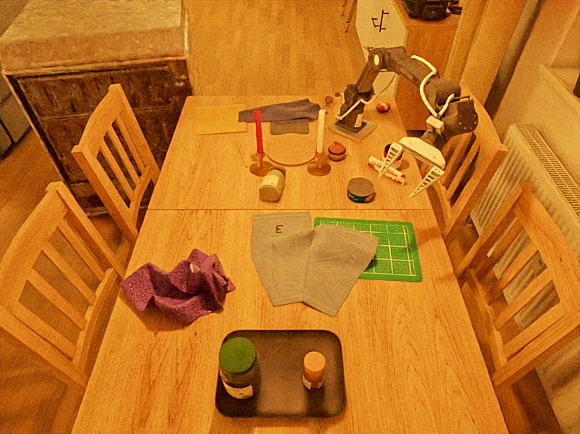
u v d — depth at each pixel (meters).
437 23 2.120
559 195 1.380
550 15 1.612
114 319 0.975
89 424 0.810
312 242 1.120
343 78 3.348
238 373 0.743
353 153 1.431
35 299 1.867
